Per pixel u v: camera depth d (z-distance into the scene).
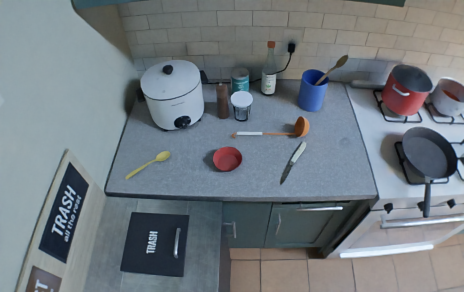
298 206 1.127
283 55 1.256
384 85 1.308
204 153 1.094
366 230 1.203
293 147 1.103
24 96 0.583
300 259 1.684
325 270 1.630
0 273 0.475
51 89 0.691
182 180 1.020
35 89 0.623
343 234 1.362
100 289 0.778
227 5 1.068
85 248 0.812
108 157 1.060
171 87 1.028
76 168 0.789
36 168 0.633
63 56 0.735
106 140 1.043
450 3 0.961
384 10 1.035
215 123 1.189
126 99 1.230
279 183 1.005
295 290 1.563
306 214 1.192
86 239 0.824
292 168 1.043
